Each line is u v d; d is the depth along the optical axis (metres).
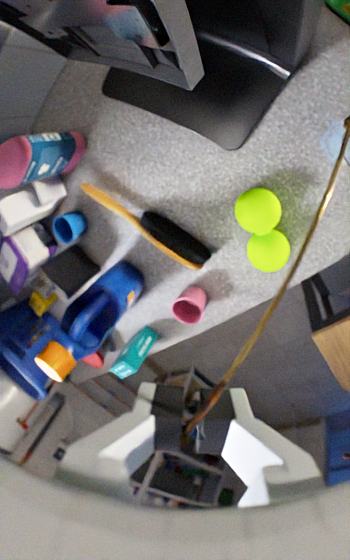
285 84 0.185
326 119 0.194
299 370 1.706
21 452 0.972
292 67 0.150
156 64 0.120
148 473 1.197
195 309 0.428
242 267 0.363
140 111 0.263
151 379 2.170
